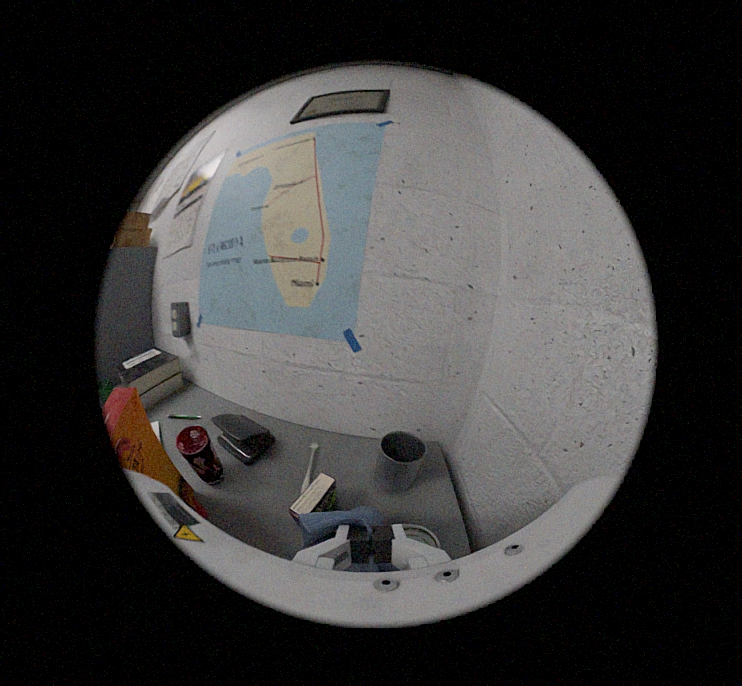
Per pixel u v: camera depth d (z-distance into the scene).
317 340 0.359
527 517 0.097
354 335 0.352
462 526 0.169
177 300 0.347
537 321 0.201
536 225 0.169
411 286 0.326
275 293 0.336
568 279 0.129
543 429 0.153
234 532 0.094
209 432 0.269
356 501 0.231
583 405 0.095
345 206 0.289
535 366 0.199
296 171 0.260
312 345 0.362
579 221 0.076
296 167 0.256
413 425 0.400
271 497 0.195
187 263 0.315
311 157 0.248
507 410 0.248
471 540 0.169
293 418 0.412
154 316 0.367
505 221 0.257
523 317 0.237
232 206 0.278
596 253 0.067
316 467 0.292
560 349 0.150
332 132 0.221
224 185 0.251
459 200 0.272
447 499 0.234
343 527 0.054
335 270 0.323
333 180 0.271
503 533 0.116
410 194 0.277
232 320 0.354
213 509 0.111
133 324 0.234
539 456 0.141
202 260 0.315
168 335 0.383
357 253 0.313
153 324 0.378
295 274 0.326
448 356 0.355
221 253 0.312
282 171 0.257
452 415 0.390
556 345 0.159
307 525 0.050
